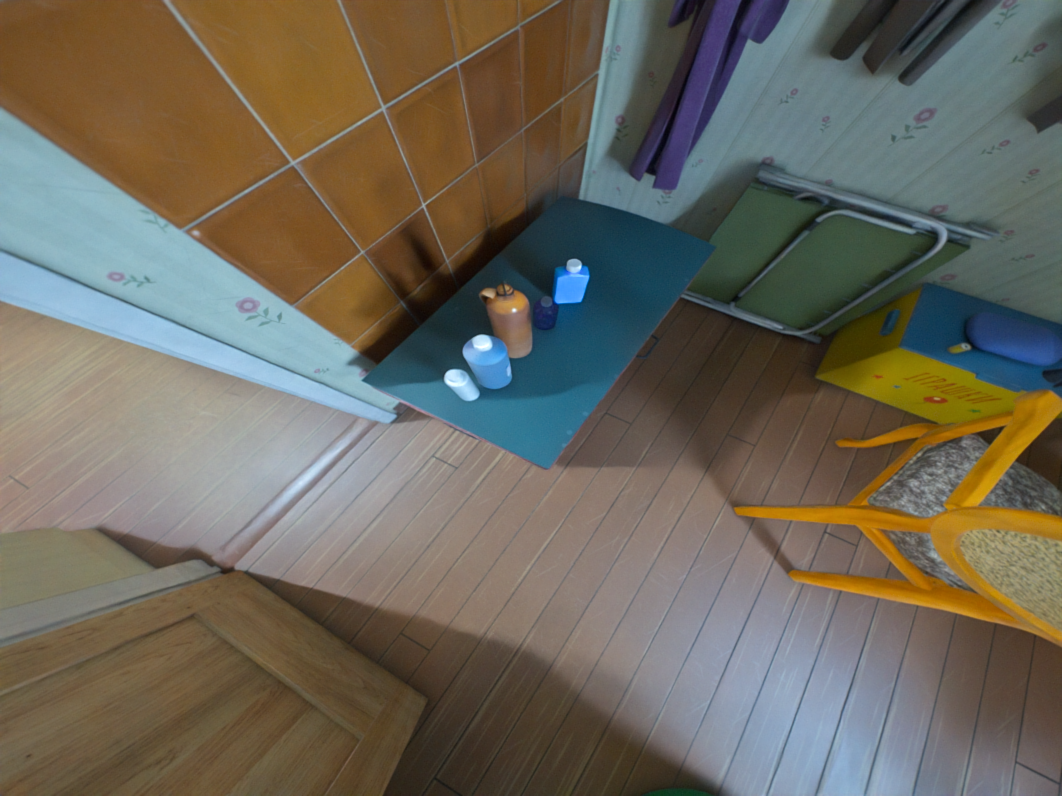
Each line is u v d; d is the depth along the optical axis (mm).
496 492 1270
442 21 584
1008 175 904
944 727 1013
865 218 1054
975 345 1070
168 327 527
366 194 668
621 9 938
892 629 1109
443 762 974
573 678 1052
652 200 1441
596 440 1351
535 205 1252
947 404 1253
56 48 320
